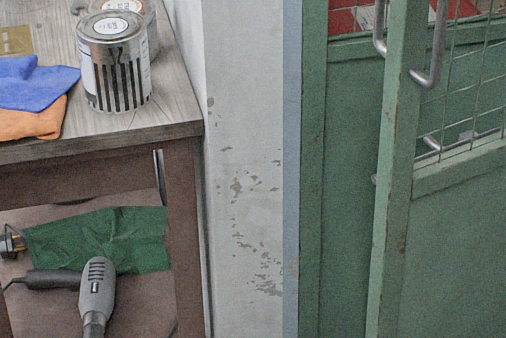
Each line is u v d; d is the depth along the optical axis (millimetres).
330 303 1907
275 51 1522
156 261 2211
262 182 1669
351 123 1660
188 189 1707
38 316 2091
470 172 1321
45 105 1576
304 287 1839
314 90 1581
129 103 1599
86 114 1606
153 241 2262
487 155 1319
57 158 1615
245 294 1816
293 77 1557
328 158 1693
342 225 1793
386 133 1223
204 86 1539
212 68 1515
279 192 1690
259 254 1765
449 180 1308
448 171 1297
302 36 1518
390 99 1190
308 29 1512
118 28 1562
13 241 2238
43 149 1557
